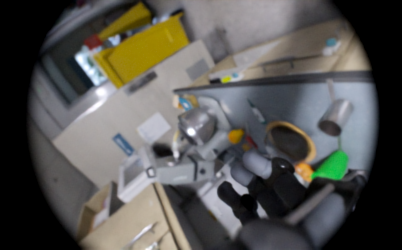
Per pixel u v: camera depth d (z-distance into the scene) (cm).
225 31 165.5
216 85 75.4
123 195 88.3
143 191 88.0
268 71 61.8
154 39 186.0
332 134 30.7
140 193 87.8
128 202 86.3
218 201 96.6
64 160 213.9
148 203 76.6
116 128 140.3
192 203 106.1
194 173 85.9
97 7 210.3
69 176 199.6
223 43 178.0
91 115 129.3
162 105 156.6
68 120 216.7
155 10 250.6
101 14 218.2
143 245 55.9
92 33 526.1
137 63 182.6
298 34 85.3
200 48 166.4
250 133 76.6
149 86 148.5
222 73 135.4
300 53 59.3
